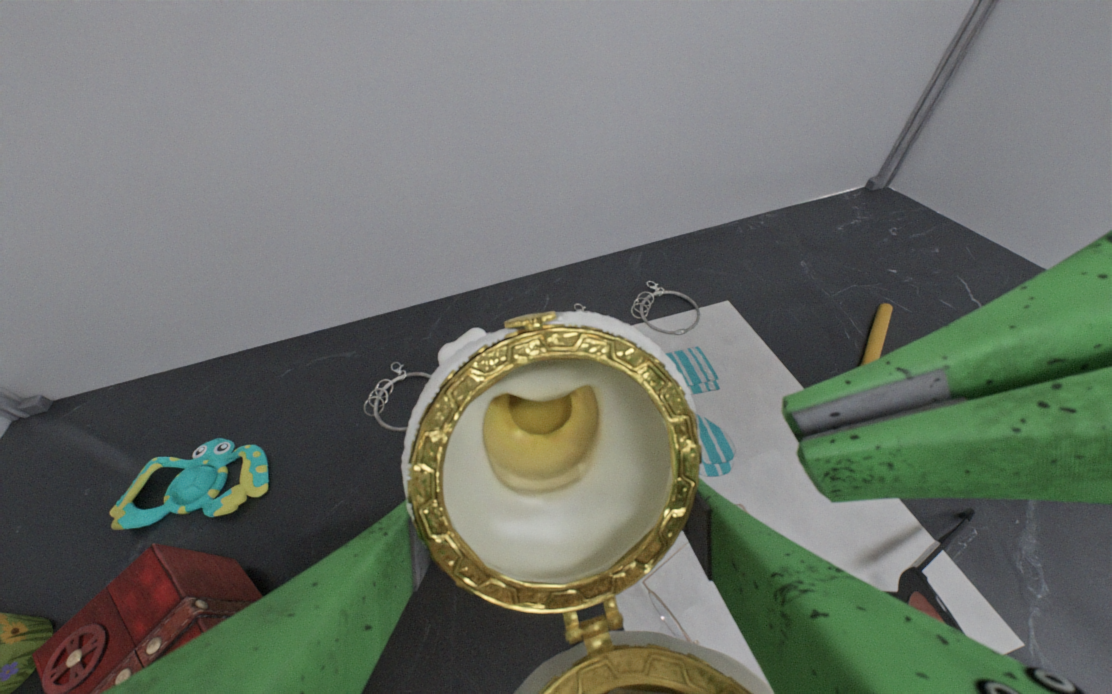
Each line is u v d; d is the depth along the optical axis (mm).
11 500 449
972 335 64
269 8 351
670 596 349
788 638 65
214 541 405
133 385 551
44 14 314
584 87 481
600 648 98
